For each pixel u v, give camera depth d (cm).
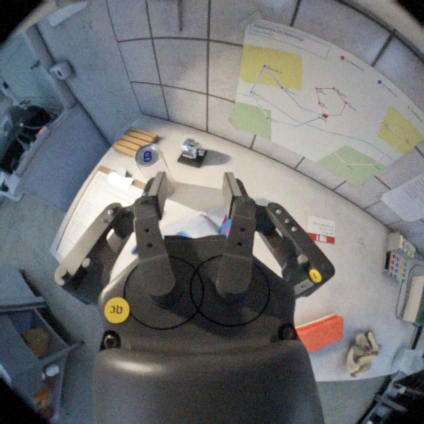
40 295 96.3
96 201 41.1
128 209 9.4
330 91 22.3
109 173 43.4
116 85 41.8
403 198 30.4
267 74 25.6
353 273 38.9
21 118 35.9
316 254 7.5
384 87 14.6
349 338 32.1
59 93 41.8
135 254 37.9
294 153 42.5
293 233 8.5
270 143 43.6
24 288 81.2
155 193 10.3
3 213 115.9
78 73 37.5
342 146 31.7
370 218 45.0
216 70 29.0
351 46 12.5
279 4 11.5
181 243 7.5
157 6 15.3
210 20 17.8
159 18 18.2
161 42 24.5
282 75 24.4
